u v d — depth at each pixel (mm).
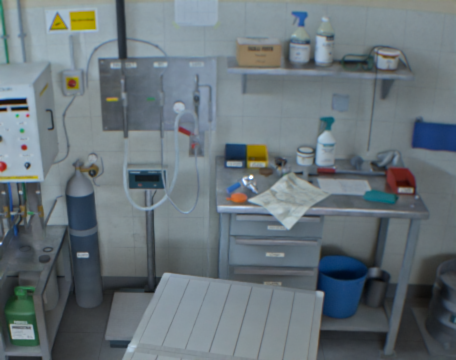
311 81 3308
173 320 2723
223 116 3482
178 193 3786
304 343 2565
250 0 3093
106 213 3910
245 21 3161
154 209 3863
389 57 3012
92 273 3952
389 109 3341
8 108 3120
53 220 3973
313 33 3154
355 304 3535
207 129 3525
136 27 3239
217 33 3215
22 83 3039
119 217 3918
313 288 3364
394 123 3383
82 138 3641
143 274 4138
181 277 2976
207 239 3910
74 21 3247
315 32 3150
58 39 3314
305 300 2793
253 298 2821
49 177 3805
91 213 3735
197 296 2852
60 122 3596
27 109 3113
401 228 3752
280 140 3527
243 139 3548
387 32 3096
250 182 3193
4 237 3715
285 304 2776
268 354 2522
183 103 3418
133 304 3927
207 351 2554
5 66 3333
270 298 2816
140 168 3590
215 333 2641
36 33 3303
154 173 3595
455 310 3468
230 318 2715
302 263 3284
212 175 3697
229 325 2678
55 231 3898
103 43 3286
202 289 2892
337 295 3474
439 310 3569
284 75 3307
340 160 3518
